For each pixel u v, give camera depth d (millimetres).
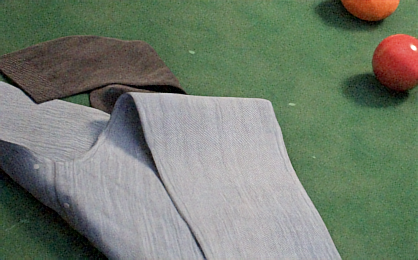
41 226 945
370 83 1202
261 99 1092
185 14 1236
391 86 1176
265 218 993
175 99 1053
